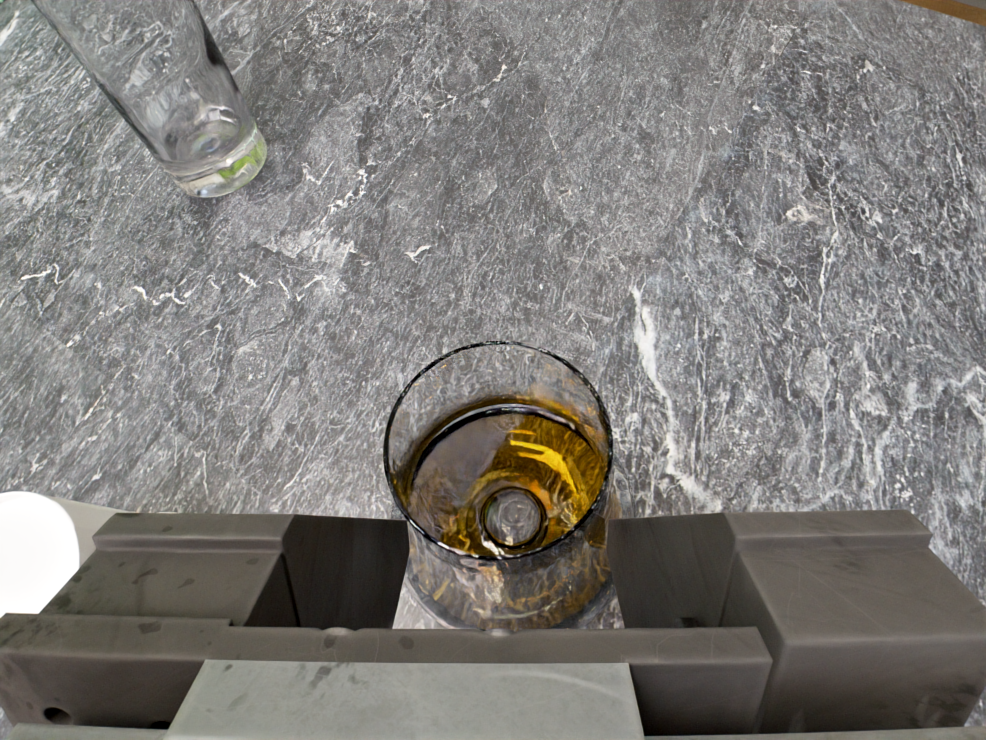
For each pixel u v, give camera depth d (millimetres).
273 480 230
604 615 199
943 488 209
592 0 354
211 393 249
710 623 80
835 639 59
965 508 205
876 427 221
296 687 51
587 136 302
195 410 246
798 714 63
